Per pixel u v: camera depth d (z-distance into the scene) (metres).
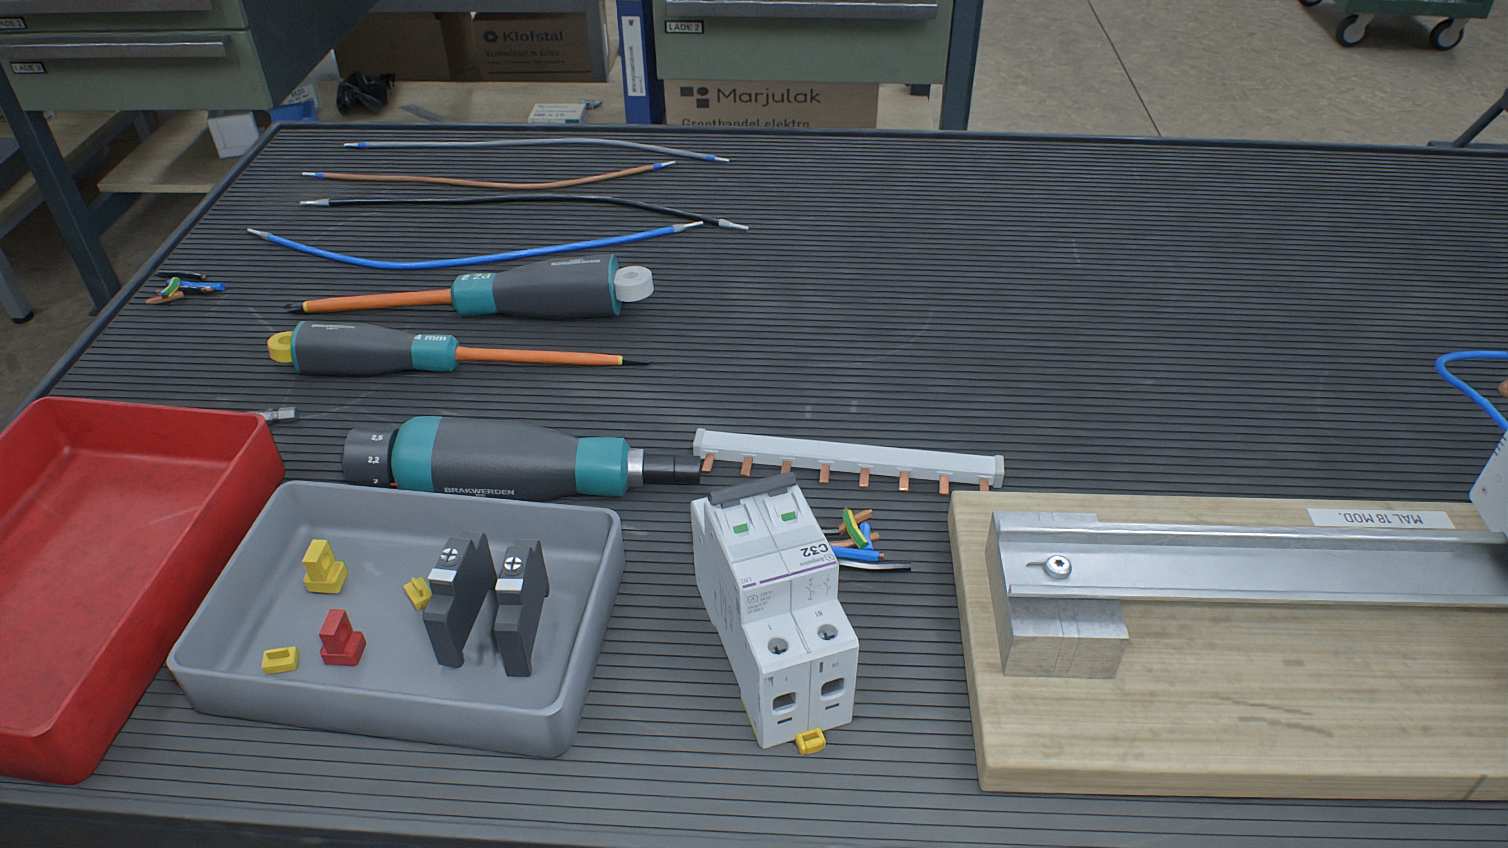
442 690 0.396
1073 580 0.378
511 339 0.571
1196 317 0.581
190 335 0.575
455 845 0.355
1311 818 0.356
